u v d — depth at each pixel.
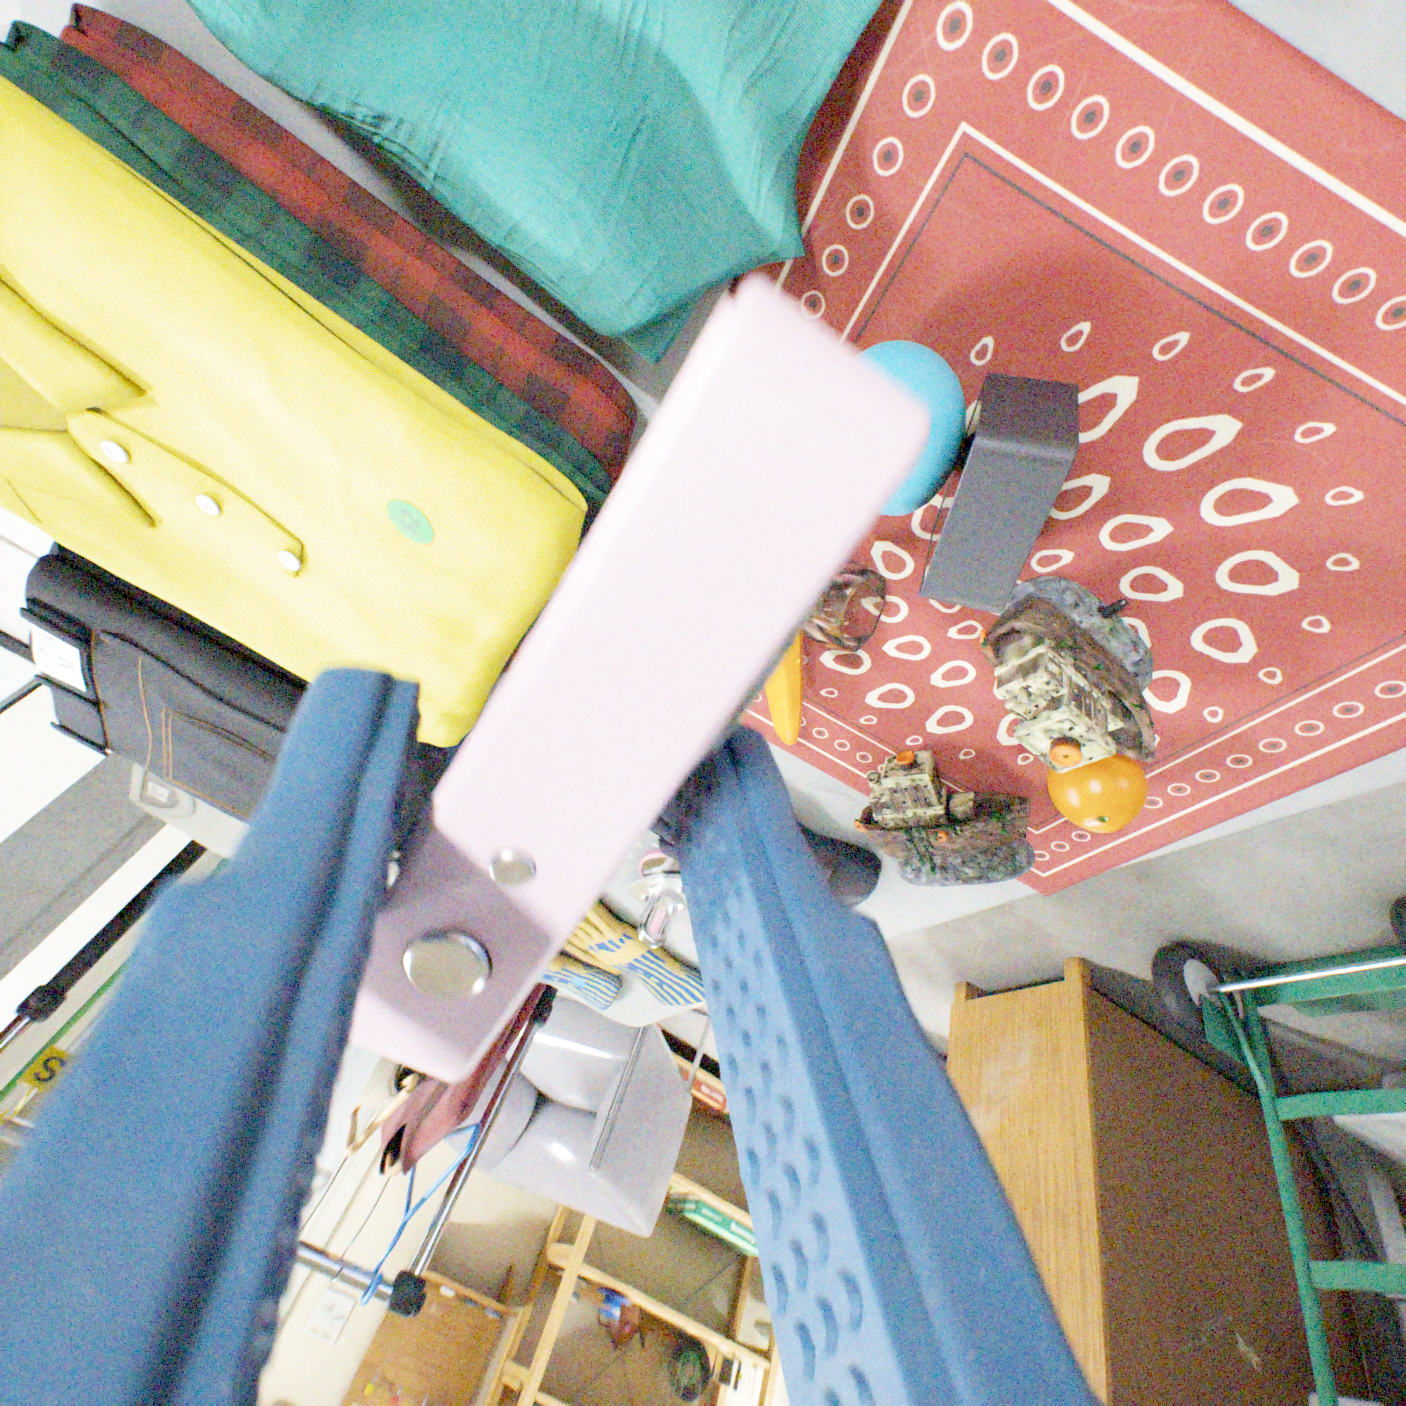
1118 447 0.327
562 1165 2.640
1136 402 0.314
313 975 0.056
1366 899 1.455
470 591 0.355
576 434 0.365
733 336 0.058
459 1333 2.786
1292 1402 1.535
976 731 0.467
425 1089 1.278
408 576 0.360
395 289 0.348
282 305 0.290
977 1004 2.065
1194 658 0.386
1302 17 0.234
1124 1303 1.457
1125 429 0.322
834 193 0.297
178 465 0.362
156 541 0.407
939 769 0.502
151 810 0.870
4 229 0.298
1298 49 0.238
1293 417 0.302
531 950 0.082
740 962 0.077
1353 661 0.363
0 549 2.183
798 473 0.062
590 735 0.072
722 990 0.080
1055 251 0.288
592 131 0.280
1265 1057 1.567
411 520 0.332
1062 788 0.425
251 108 0.340
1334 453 0.307
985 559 0.312
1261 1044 1.583
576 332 0.369
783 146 0.277
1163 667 0.395
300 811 0.067
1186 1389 1.434
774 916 0.075
